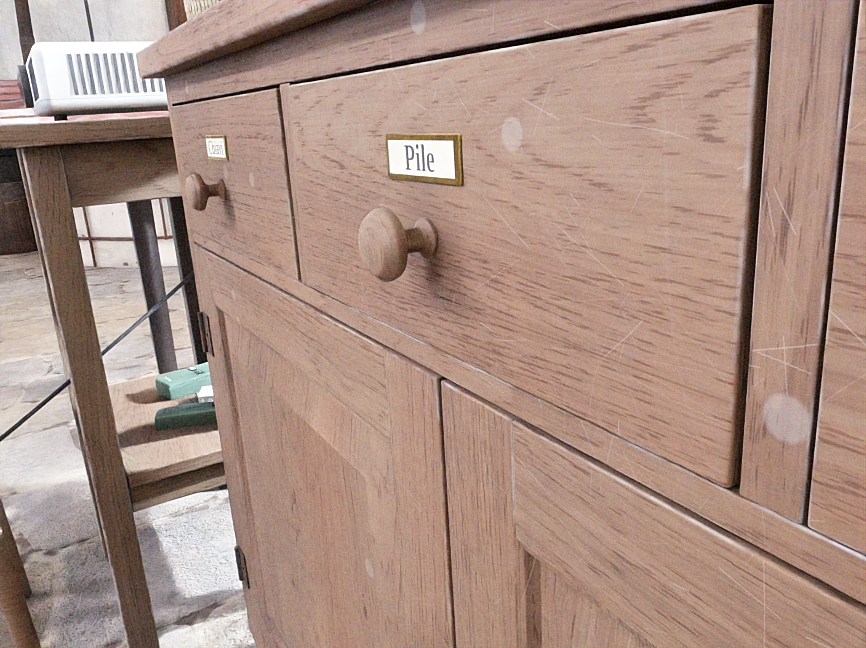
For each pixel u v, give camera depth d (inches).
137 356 96.99
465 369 13.24
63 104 33.63
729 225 7.62
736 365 7.92
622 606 10.51
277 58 18.59
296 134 18.21
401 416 16.02
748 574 8.36
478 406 12.99
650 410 9.17
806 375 7.27
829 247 6.83
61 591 48.31
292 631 29.97
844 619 7.39
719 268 7.83
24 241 186.54
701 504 8.84
